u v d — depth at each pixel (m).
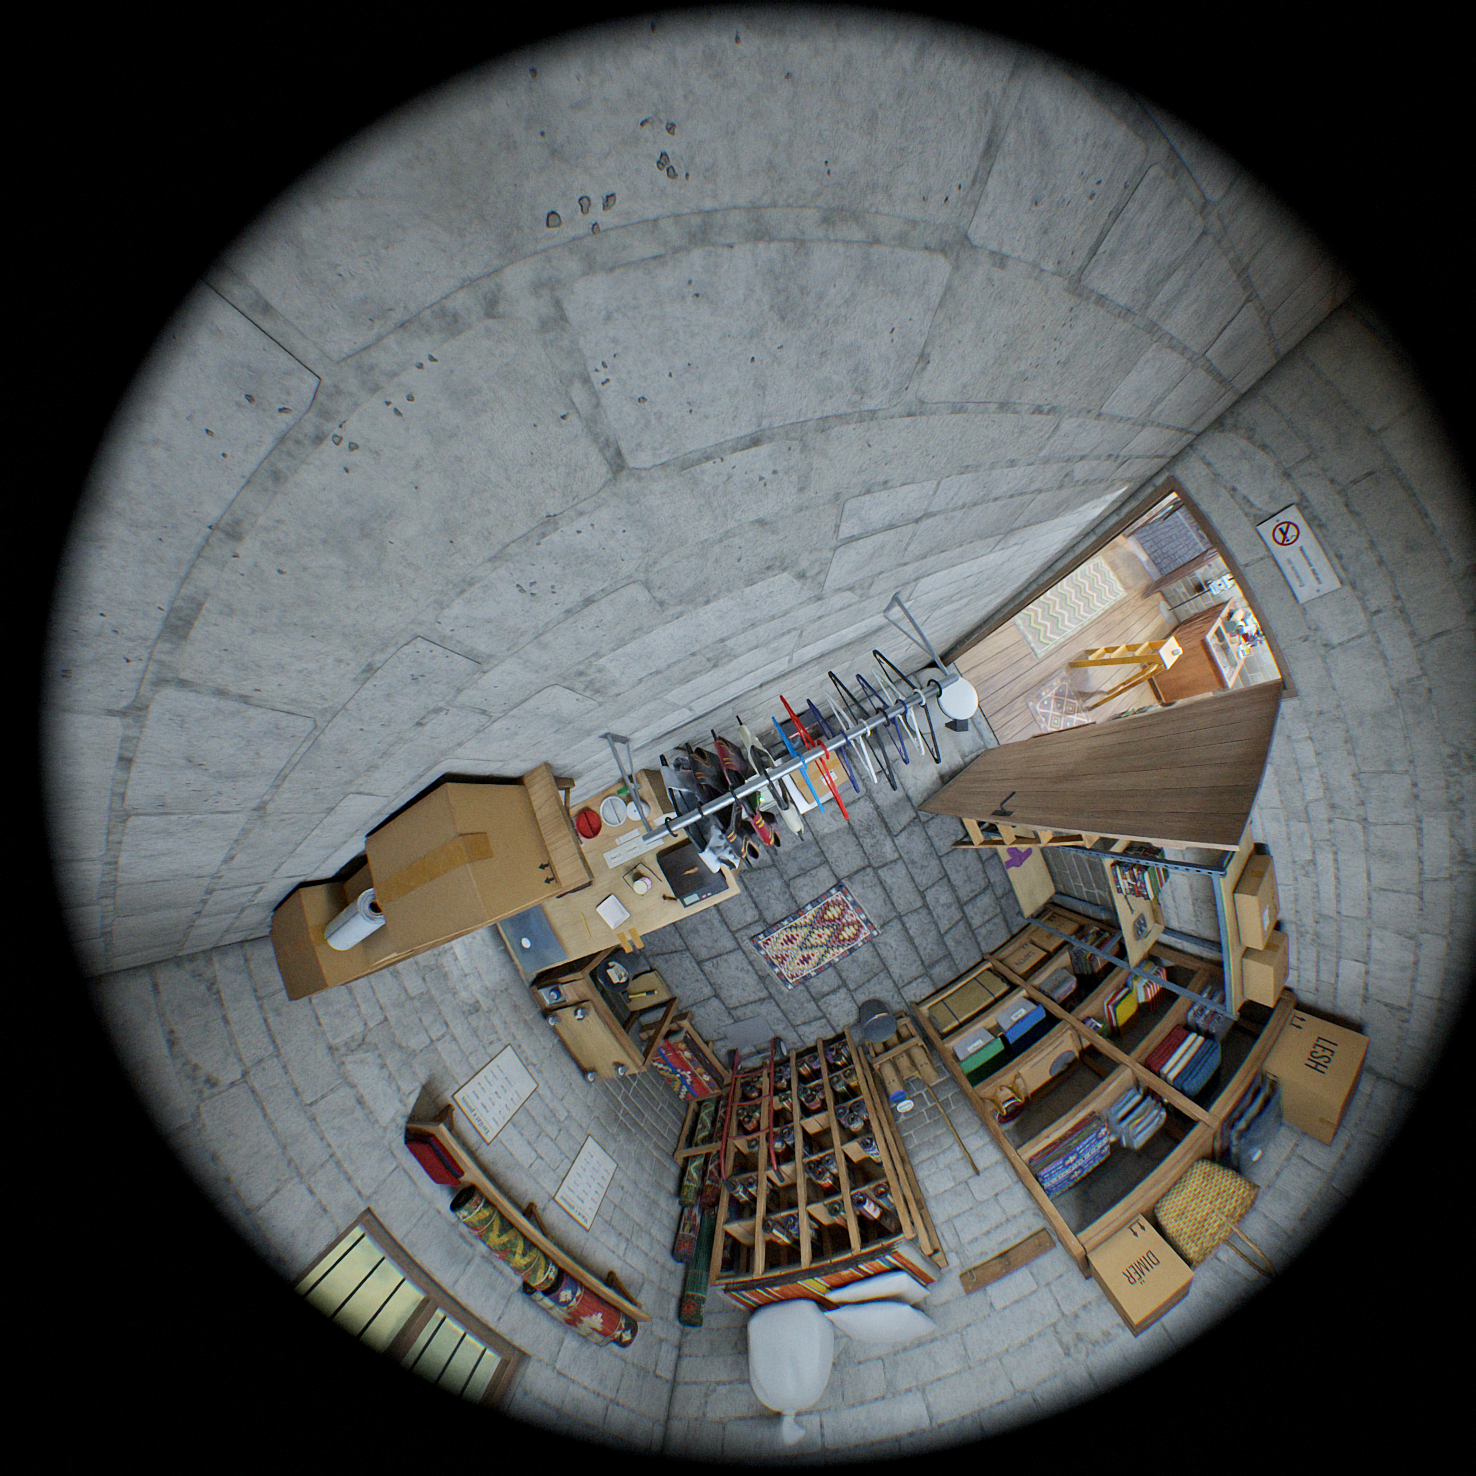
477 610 0.231
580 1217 0.543
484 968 1.191
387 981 0.680
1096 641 2.694
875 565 0.561
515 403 0.111
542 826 0.601
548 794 0.614
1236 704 0.577
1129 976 1.153
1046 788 1.276
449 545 0.162
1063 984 1.456
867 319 0.139
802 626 0.688
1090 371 0.198
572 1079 1.178
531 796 0.612
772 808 2.374
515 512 0.178
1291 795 0.447
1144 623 2.786
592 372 0.120
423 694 0.260
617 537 0.261
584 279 0.068
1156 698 2.594
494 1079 0.815
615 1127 1.131
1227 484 0.376
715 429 0.202
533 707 0.428
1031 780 1.454
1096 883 1.662
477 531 0.170
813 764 2.146
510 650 0.306
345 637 0.146
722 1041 2.021
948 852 2.326
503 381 0.096
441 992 0.884
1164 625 2.806
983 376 0.207
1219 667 1.724
